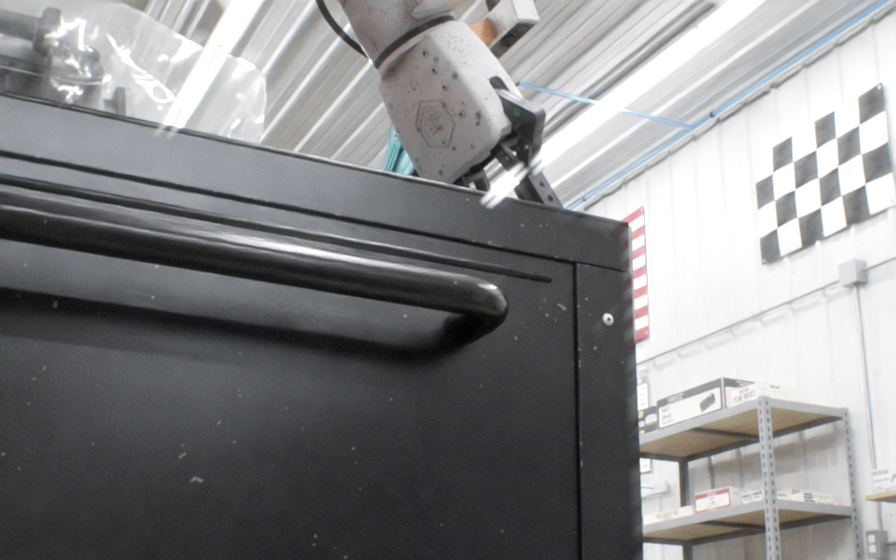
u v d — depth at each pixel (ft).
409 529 2.498
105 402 2.297
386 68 3.039
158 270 2.419
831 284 18.290
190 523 2.302
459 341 2.659
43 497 2.198
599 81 20.788
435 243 2.727
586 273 2.874
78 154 2.401
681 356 21.642
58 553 2.181
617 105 21.118
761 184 20.201
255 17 19.017
